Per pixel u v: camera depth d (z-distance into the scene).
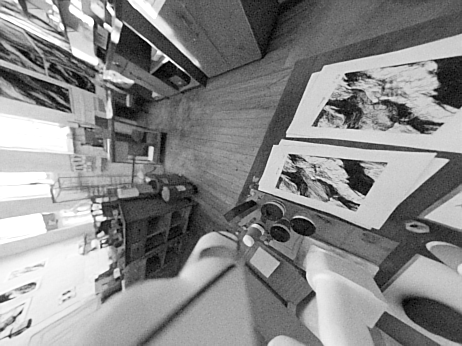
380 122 0.255
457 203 0.204
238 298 0.081
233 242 0.165
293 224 0.286
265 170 0.436
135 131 2.144
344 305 0.203
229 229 1.439
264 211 0.369
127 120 4.136
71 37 1.772
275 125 0.407
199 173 1.803
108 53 1.274
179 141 2.180
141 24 0.946
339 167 0.302
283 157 0.392
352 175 0.287
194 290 0.081
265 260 0.882
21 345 2.280
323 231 0.332
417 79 0.223
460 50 0.196
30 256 3.681
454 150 0.204
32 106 2.815
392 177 0.248
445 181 0.212
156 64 1.369
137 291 0.077
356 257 0.284
